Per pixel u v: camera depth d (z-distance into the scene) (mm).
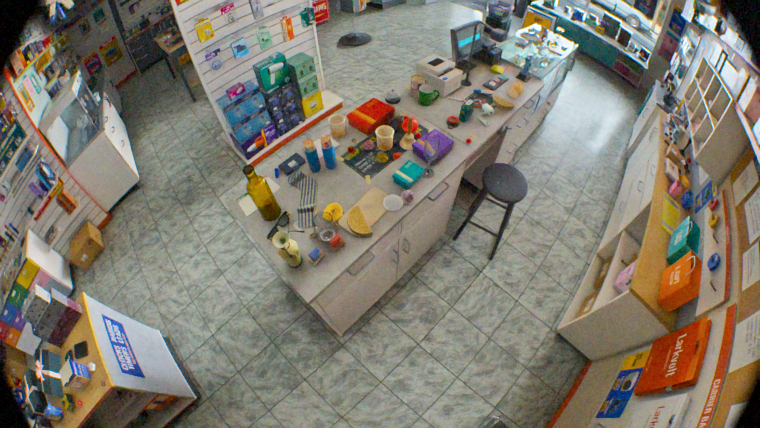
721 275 644
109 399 1026
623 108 3194
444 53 3608
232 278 2037
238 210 1234
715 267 702
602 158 2626
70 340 845
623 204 1920
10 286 960
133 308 1867
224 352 1751
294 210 1227
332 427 1524
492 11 3827
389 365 1734
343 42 3782
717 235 793
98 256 2111
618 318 1177
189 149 2784
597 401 1145
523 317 1852
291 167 1325
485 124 1469
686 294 781
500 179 1678
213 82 2001
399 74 3301
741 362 277
